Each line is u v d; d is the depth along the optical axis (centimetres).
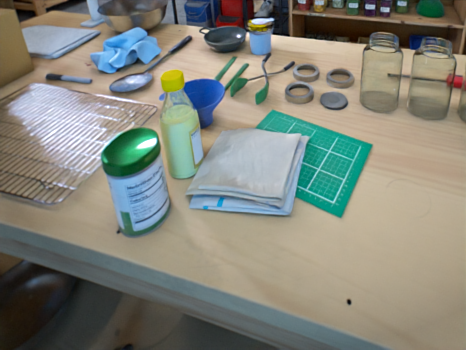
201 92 75.1
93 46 107.8
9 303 94.2
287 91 80.5
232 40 109.3
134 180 45.1
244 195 52.3
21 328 91.0
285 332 44.4
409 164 60.8
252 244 47.2
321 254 45.8
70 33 113.2
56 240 48.6
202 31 108.6
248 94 82.2
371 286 42.2
